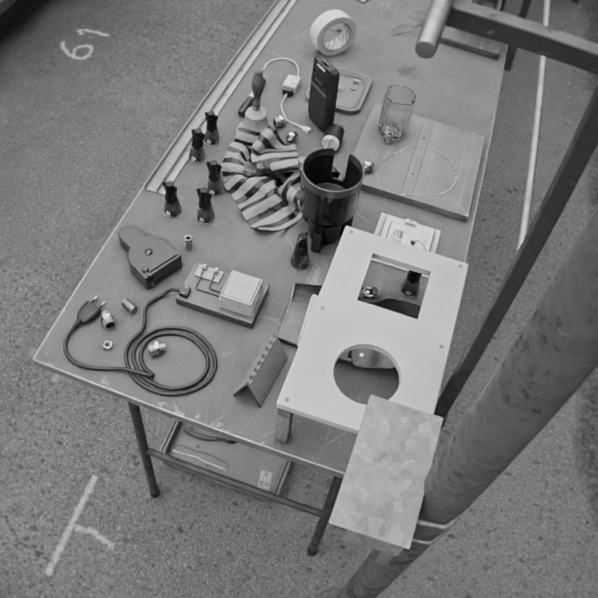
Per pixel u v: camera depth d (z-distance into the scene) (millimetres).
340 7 1702
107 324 1087
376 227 1251
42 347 1057
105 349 1064
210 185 1250
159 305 1120
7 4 2512
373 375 1070
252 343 1089
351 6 1709
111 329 1086
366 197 1294
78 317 1082
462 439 572
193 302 1106
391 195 1288
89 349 1062
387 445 721
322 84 1301
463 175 1326
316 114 1378
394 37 1634
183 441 1767
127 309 1100
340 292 1002
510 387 473
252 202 1243
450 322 984
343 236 1065
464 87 1531
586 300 368
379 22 1671
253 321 1098
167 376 1044
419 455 716
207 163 1221
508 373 471
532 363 437
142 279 1122
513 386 468
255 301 1094
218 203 1260
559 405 464
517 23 498
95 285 1134
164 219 1229
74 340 1069
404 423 737
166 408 1013
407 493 690
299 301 1121
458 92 1517
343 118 1427
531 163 838
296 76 1472
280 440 989
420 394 912
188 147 1339
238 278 1101
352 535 677
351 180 1157
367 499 684
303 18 1656
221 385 1042
